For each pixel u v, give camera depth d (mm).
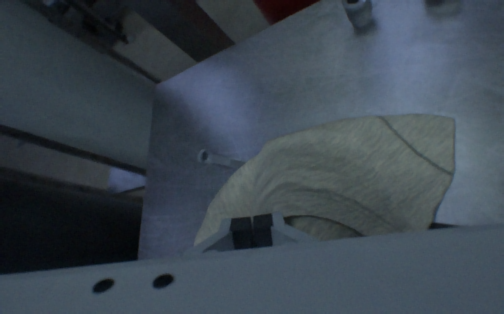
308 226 142
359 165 196
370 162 198
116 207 544
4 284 91
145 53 2261
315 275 75
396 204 179
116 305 74
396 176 191
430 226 181
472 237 81
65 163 2481
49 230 398
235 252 92
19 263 350
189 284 78
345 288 69
